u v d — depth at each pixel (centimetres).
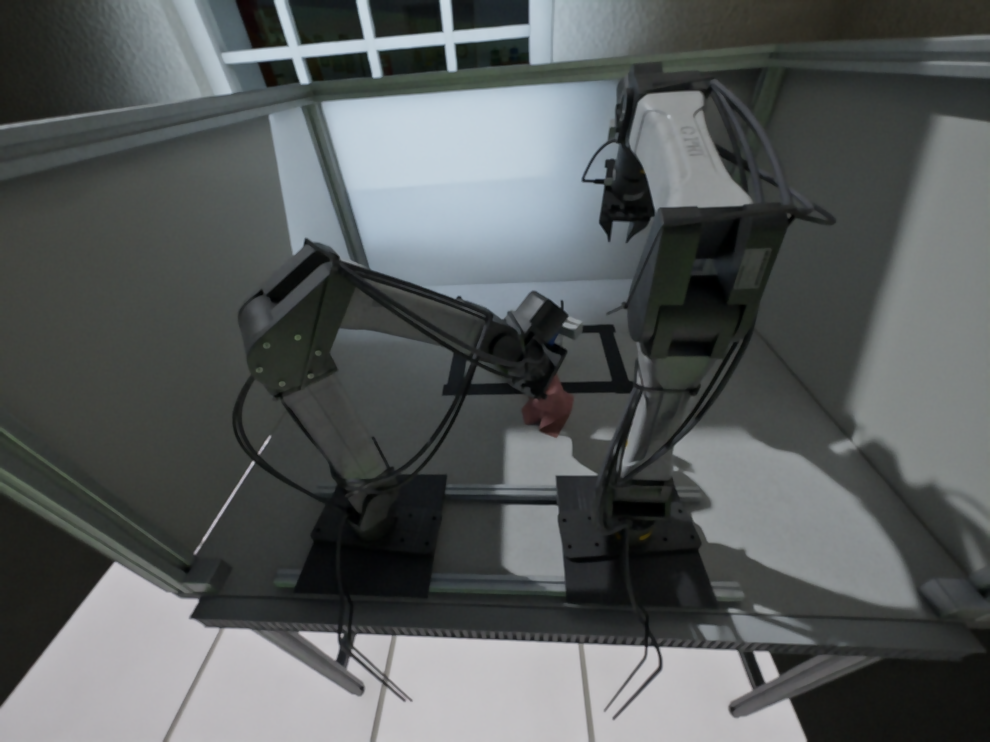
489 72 86.8
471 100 93.7
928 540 55.1
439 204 110.4
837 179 71.0
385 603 53.7
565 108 93.8
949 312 52.9
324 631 54.8
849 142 68.3
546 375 62.2
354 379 92.2
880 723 78.6
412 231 116.1
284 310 31.2
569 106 93.5
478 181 105.8
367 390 88.7
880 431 63.5
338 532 53.4
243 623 55.0
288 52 99.9
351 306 34.8
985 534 49.3
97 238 47.7
